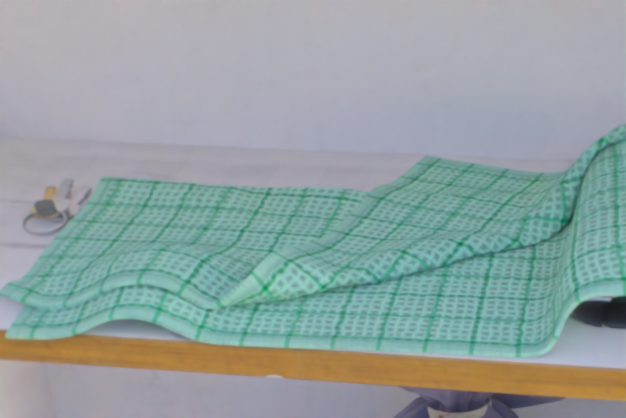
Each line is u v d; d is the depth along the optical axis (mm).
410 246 797
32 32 954
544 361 714
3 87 980
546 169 927
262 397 1088
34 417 1092
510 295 769
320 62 931
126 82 963
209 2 921
